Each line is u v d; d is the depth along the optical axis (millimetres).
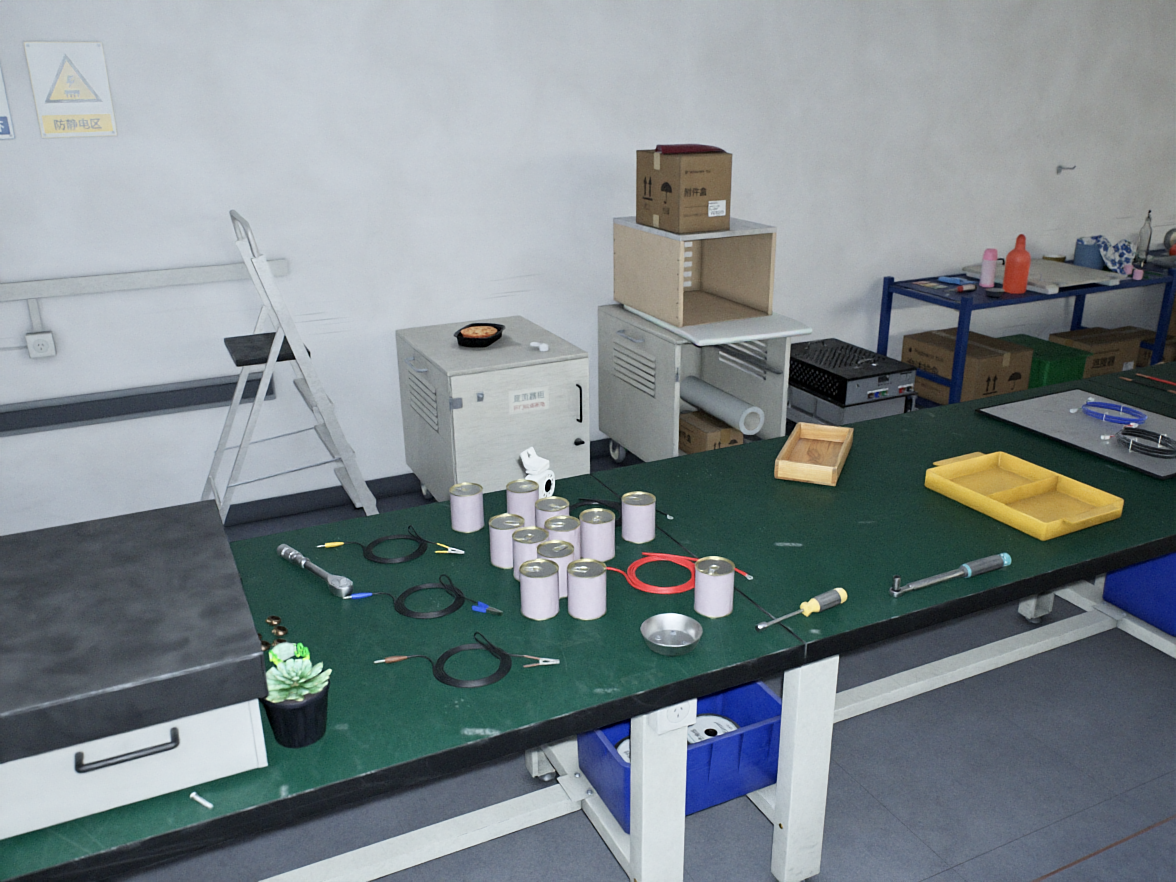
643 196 4146
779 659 1770
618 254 4411
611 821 2216
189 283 3781
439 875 2337
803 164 4826
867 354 4861
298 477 4221
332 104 3818
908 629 1897
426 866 2364
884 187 5081
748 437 4537
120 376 3793
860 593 1954
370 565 2087
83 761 1330
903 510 2316
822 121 4797
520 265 4356
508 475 3774
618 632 1829
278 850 2418
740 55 4499
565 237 4407
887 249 5216
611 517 2087
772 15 4506
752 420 4216
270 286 3447
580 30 4145
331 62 3770
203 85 3608
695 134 4525
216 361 3929
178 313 3813
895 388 4636
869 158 4984
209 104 3636
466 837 2192
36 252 3545
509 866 2361
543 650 1775
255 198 3803
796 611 1863
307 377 3601
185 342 3856
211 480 3918
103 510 3920
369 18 3779
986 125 5244
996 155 5338
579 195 4373
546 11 4060
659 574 2036
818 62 4685
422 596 1962
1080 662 3138
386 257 4091
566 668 1721
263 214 3834
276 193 3830
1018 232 5584
